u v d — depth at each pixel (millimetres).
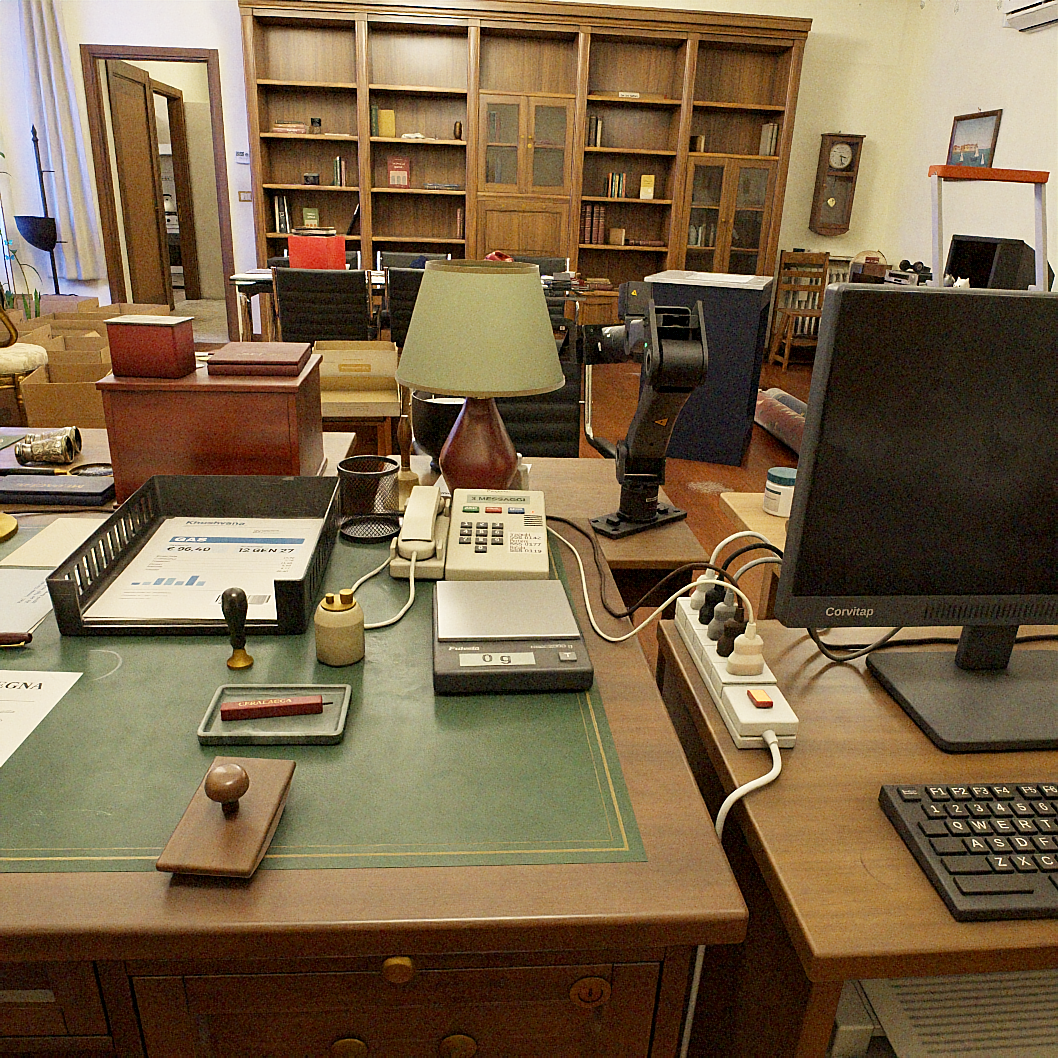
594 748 713
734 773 753
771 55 6525
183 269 9591
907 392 747
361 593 974
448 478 1373
